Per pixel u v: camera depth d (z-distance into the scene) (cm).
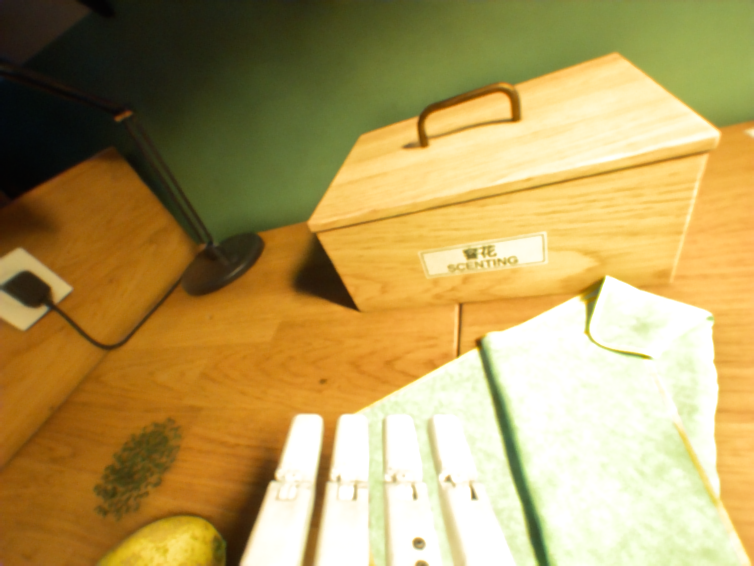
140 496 32.1
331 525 10.0
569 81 34.3
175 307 59.0
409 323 36.2
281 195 62.4
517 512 21.1
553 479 20.8
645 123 23.8
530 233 28.0
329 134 52.3
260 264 59.2
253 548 9.3
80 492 35.8
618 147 22.9
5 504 38.6
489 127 33.2
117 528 30.9
